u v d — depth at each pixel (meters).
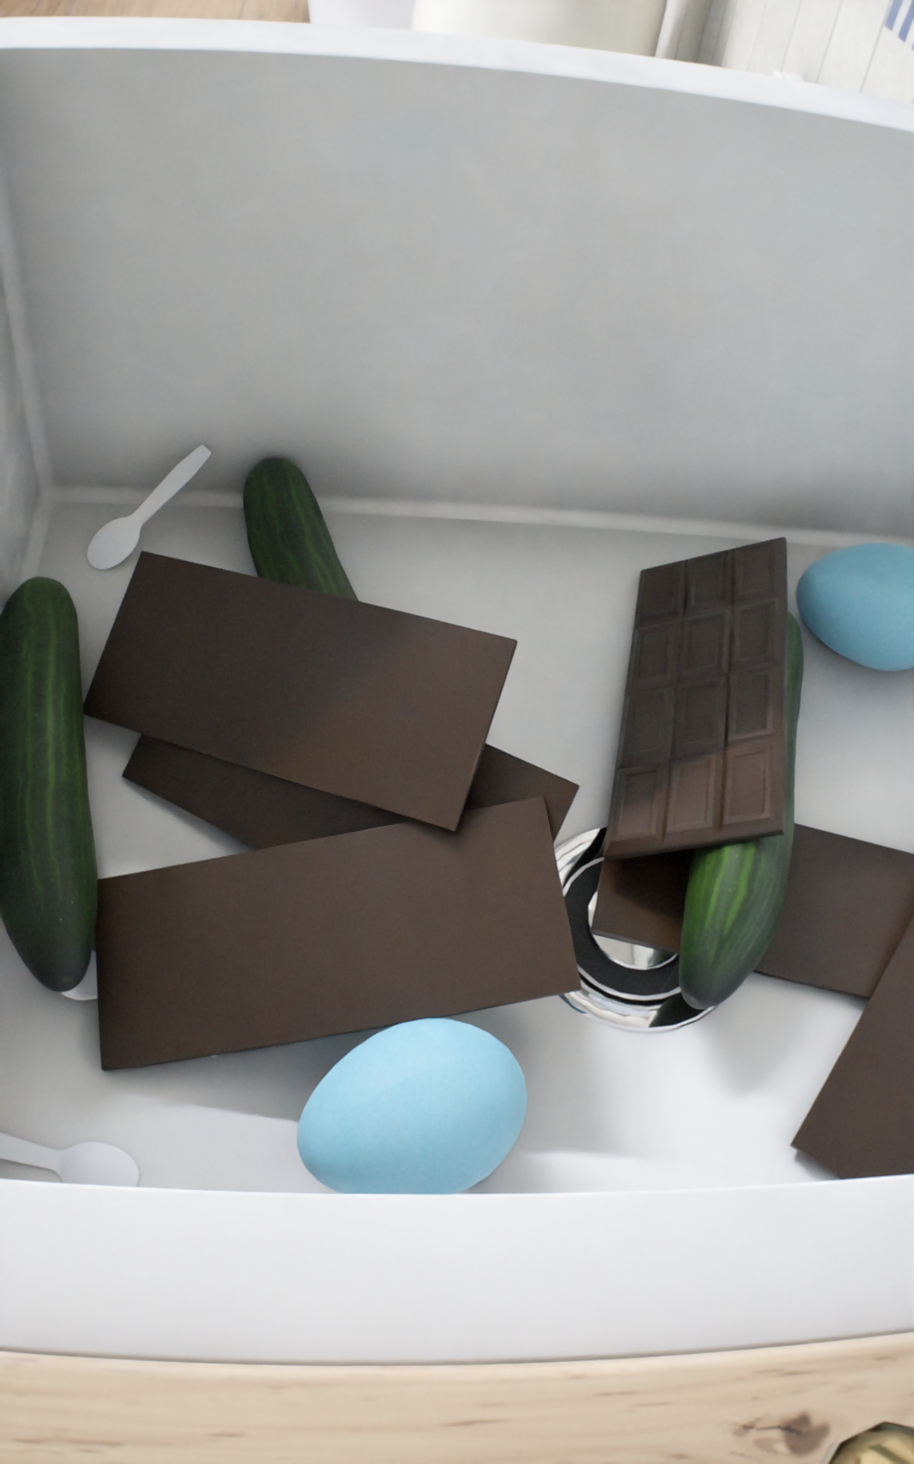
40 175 0.454
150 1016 0.433
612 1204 0.199
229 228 0.481
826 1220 0.200
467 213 0.481
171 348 0.527
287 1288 0.185
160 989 0.437
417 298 0.513
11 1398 0.160
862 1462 0.071
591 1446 0.167
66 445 0.568
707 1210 0.200
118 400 0.549
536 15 1.413
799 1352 0.178
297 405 0.557
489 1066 0.394
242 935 0.443
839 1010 0.479
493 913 0.437
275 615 0.491
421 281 0.506
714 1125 0.446
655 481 0.602
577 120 0.448
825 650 0.589
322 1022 0.425
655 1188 0.429
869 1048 0.459
